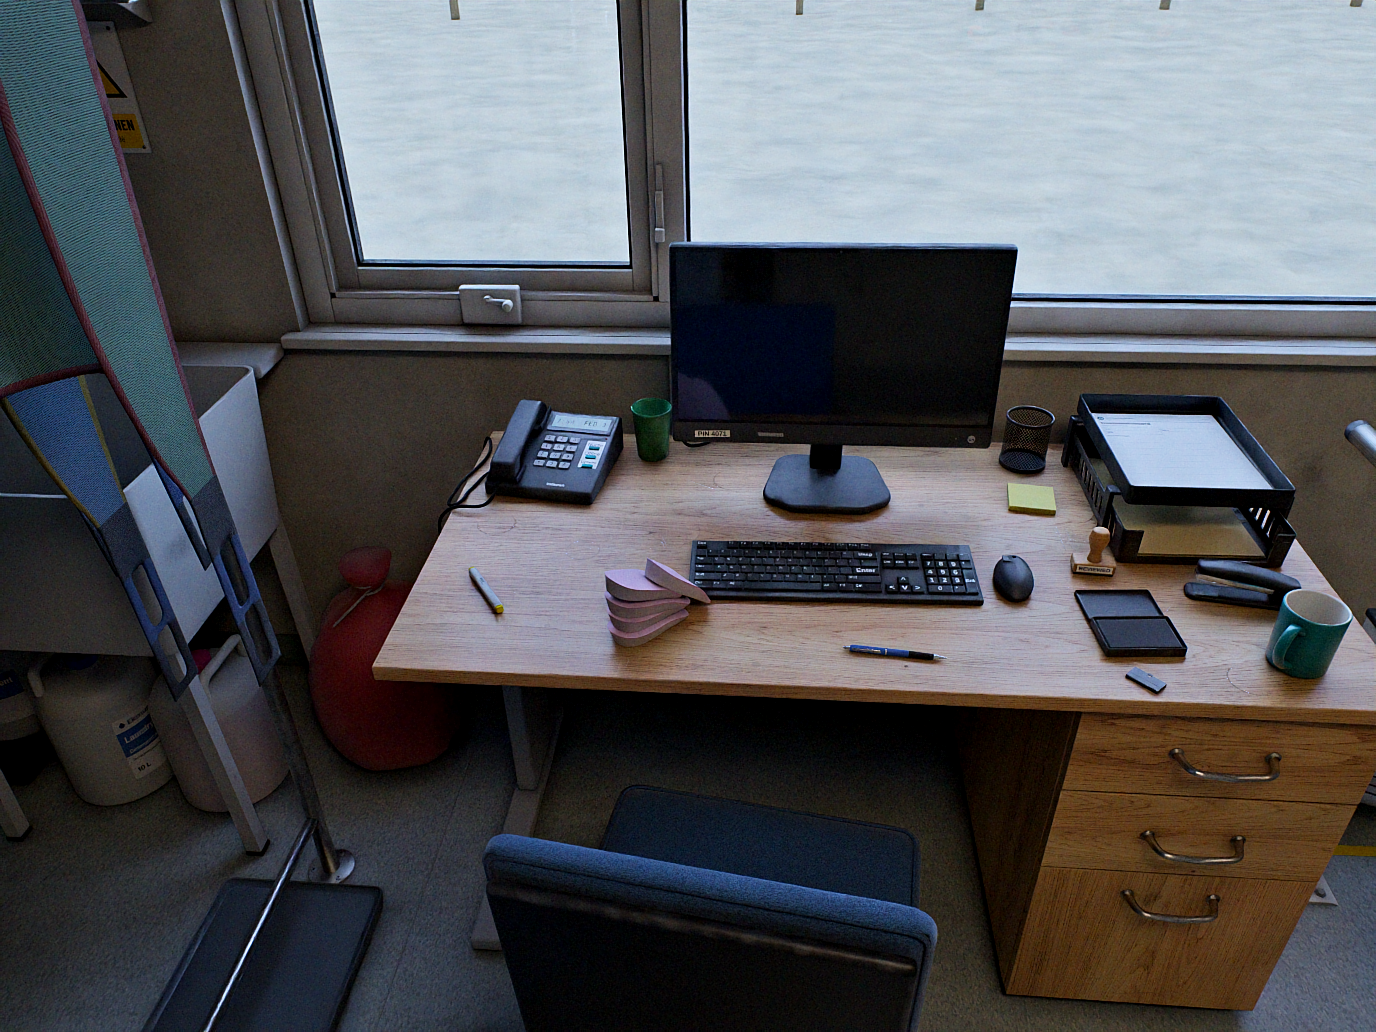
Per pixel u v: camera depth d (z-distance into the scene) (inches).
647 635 55.78
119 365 44.15
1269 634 55.75
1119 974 65.36
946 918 73.97
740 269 61.97
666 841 58.11
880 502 66.98
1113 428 68.29
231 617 96.62
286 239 76.51
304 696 95.45
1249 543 62.48
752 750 88.40
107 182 43.20
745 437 67.35
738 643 56.08
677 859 57.12
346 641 79.83
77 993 70.46
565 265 77.88
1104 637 55.08
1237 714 51.51
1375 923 72.87
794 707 92.79
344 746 83.99
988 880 73.39
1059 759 56.96
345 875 78.00
